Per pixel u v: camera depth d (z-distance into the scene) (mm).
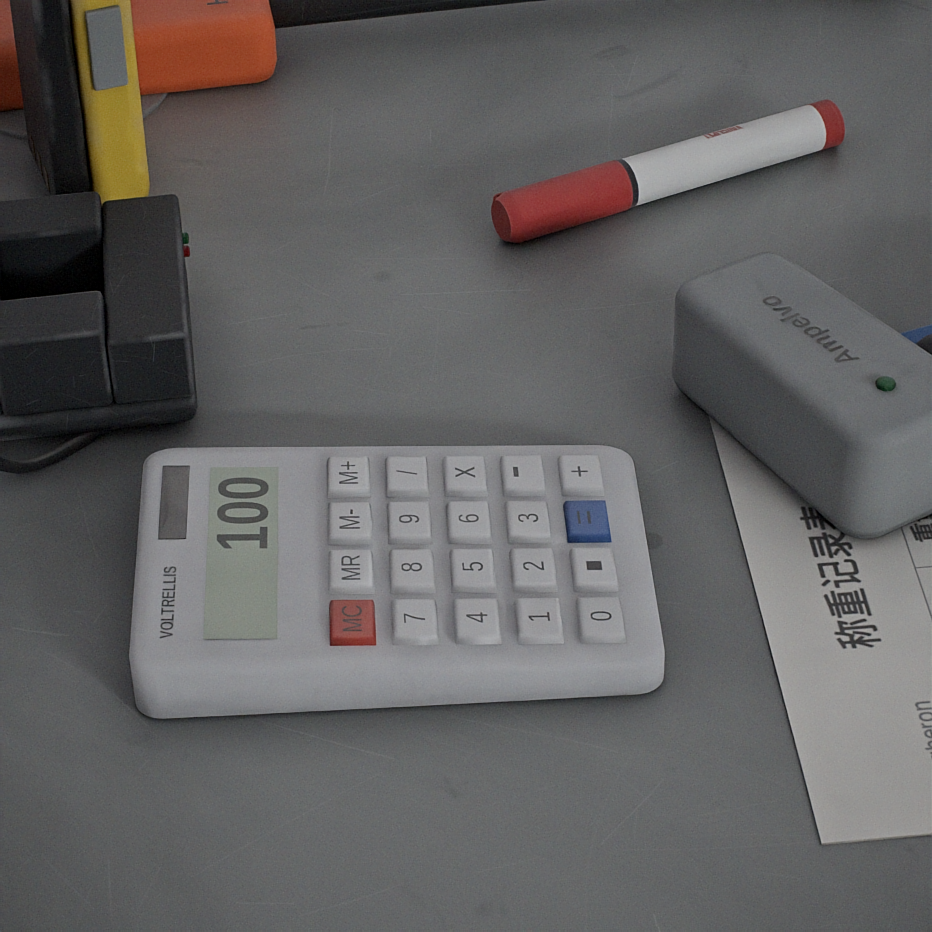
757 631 739
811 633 737
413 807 687
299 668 706
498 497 767
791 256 890
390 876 668
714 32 1016
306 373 842
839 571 758
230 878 669
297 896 663
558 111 970
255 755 704
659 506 785
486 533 749
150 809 689
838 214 910
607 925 653
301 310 871
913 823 677
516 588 732
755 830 678
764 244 896
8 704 722
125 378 801
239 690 709
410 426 819
